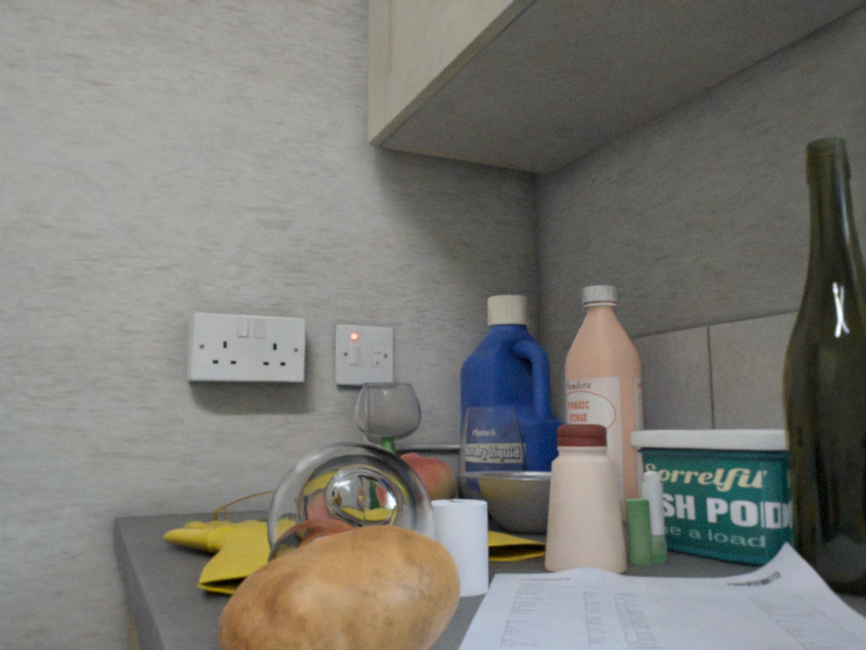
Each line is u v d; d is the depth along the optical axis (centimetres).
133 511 91.9
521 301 102.6
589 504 54.8
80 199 93.8
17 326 89.0
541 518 73.9
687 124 92.9
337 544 29.7
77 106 95.1
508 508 74.4
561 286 115.9
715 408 85.1
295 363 98.9
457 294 115.3
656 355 94.4
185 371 96.7
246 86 105.0
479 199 119.2
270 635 26.1
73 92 95.1
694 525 61.7
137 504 92.2
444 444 111.1
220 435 97.5
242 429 98.8
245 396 99.5
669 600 46.1
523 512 73.8
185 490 94.8
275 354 97.9
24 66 93.0
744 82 85.0
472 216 118.2
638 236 100.2
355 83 112.4
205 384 97.5
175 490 94.3
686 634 38.5
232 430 98.3
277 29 108.1
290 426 101.6
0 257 89.2
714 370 85.6
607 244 106.1
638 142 101.2
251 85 105.4
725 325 84.5
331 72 110.9
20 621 85.3
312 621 26.3
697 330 88.3
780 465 56.5
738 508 58.1
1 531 85.7
